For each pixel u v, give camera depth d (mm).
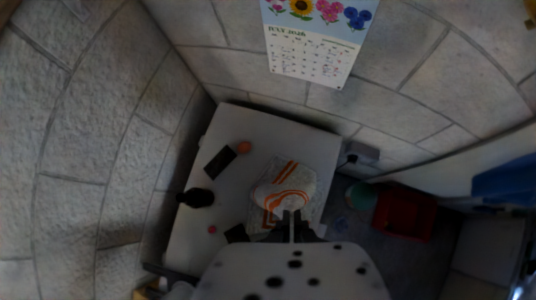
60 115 208
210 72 589
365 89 407
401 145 589
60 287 181
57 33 131
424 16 161
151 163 560
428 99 319
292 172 599
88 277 297
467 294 615
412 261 1150
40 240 158
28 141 138
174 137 651
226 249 105
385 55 281
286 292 63
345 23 254
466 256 853
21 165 123
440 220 1190
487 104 200
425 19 164
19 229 102
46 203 190
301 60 398
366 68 339
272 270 80
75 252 265
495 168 365
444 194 969
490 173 405
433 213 1033
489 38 98
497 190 343
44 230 176
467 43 142
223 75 586
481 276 564
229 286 69
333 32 285
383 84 359
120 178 432
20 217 111
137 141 471
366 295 55
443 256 1090
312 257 90
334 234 1314
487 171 419
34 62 107
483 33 102
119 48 301
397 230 1242
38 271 126
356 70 359
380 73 332
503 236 503
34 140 153
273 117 671
